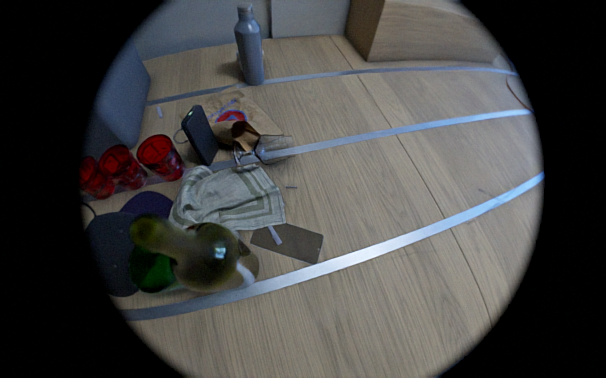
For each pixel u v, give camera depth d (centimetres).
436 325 38.0
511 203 54.0
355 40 83.1
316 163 54.5
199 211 45.3
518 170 60.7
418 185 54.0
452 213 50.8
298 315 37.6
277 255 42.7
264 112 61.2
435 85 77.7
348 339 36.2
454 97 75.3
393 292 40.9
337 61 78.5
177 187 47.9
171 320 34.6
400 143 60.6
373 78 75.1
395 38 73.2
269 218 45.8
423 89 75.2
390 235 46.8
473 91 79.7
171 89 64.2
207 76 68.4
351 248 44.7
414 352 35.4
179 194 43.5
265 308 37.7
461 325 38.0
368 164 55.8
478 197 53.9
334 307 38.8
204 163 49.0
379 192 51.9
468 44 82.8
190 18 69.6
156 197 45.1
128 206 43.5
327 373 33.1
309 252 43.5
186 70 69.5
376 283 41.5
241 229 42.9
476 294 41.3
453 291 41.5
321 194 50.3
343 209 48.9
